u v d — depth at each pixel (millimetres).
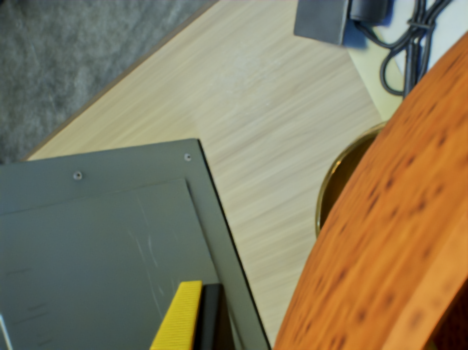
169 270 446
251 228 489
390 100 405
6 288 362
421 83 53
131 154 455
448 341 96
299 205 460
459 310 95
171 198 467
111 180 437
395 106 403
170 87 520
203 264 468
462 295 94
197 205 483
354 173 57
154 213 452
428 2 382
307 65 441
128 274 422
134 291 421
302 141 452
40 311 372
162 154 475
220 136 496
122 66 1911
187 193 478
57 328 376
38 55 2155
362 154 385
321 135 442
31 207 390
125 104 555
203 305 63
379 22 387
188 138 500
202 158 502
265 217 480
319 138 443
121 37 1899
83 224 410
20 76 2233
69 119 603
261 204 480
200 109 504
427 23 379
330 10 382
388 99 406
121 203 435
